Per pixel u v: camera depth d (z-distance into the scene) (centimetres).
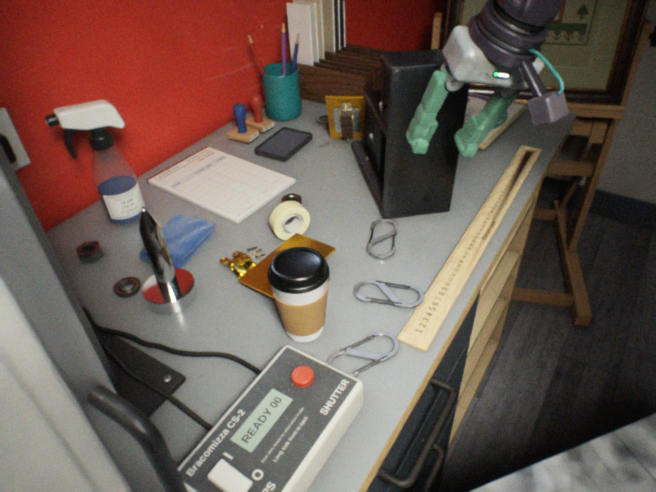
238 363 57.5
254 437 45.5
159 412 53.0
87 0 73.0
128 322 62.9
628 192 197.9
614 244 194.1
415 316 61.5
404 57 71.3
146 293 63.8
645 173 190.7
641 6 129.6
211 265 70.7
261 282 64.6
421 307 62.6
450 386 63.6
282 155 91.2
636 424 61.2
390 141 69.1
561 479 56.4
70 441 22.1
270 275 54.0
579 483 56.0
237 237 75.4
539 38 45.4
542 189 215.6
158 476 22.2
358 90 104.3
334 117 92.0
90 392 21.4
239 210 79.6
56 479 22.1
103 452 24.0
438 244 72.6
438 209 78.0
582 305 162.1
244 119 96.5
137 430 20.4
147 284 65.1
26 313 17.7
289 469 43.1
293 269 53.6
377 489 57.8
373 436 50.1
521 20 43.9
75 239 76.3
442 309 62.2
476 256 69.5
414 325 60.4
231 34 99.1
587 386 146.2
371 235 73.6
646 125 181.5
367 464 47.9
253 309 63.9
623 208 201.8
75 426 22.1
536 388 146.2
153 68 86.2
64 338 19.4
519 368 151.7
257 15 103.5
